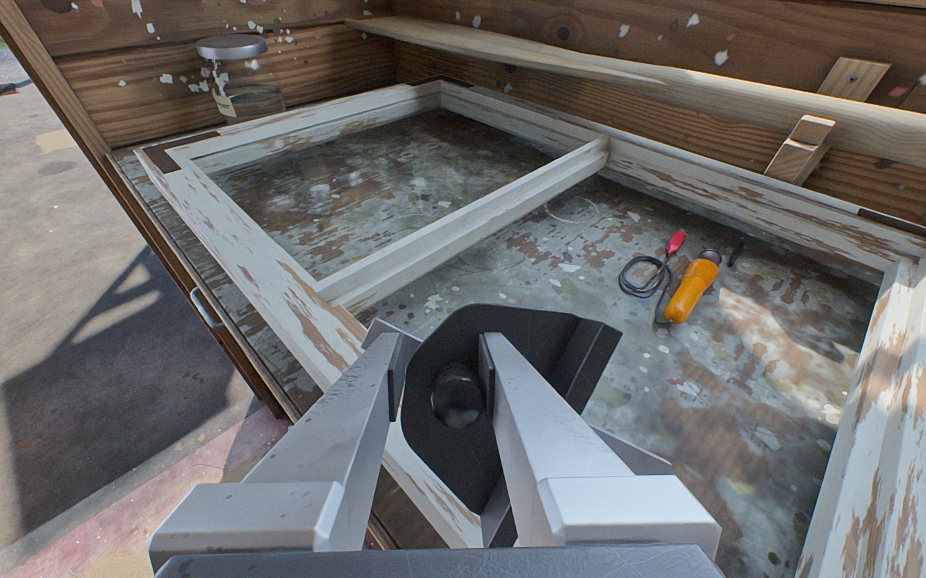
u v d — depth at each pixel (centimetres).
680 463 25.6
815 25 37.8
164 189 38.8
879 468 20.2
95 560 92.9
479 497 14.7
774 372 31.0
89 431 116.2
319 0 68.1
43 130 278.9
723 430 27.3
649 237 44.4
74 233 188.8
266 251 30.5
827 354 32.5
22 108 309.9
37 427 116.8
